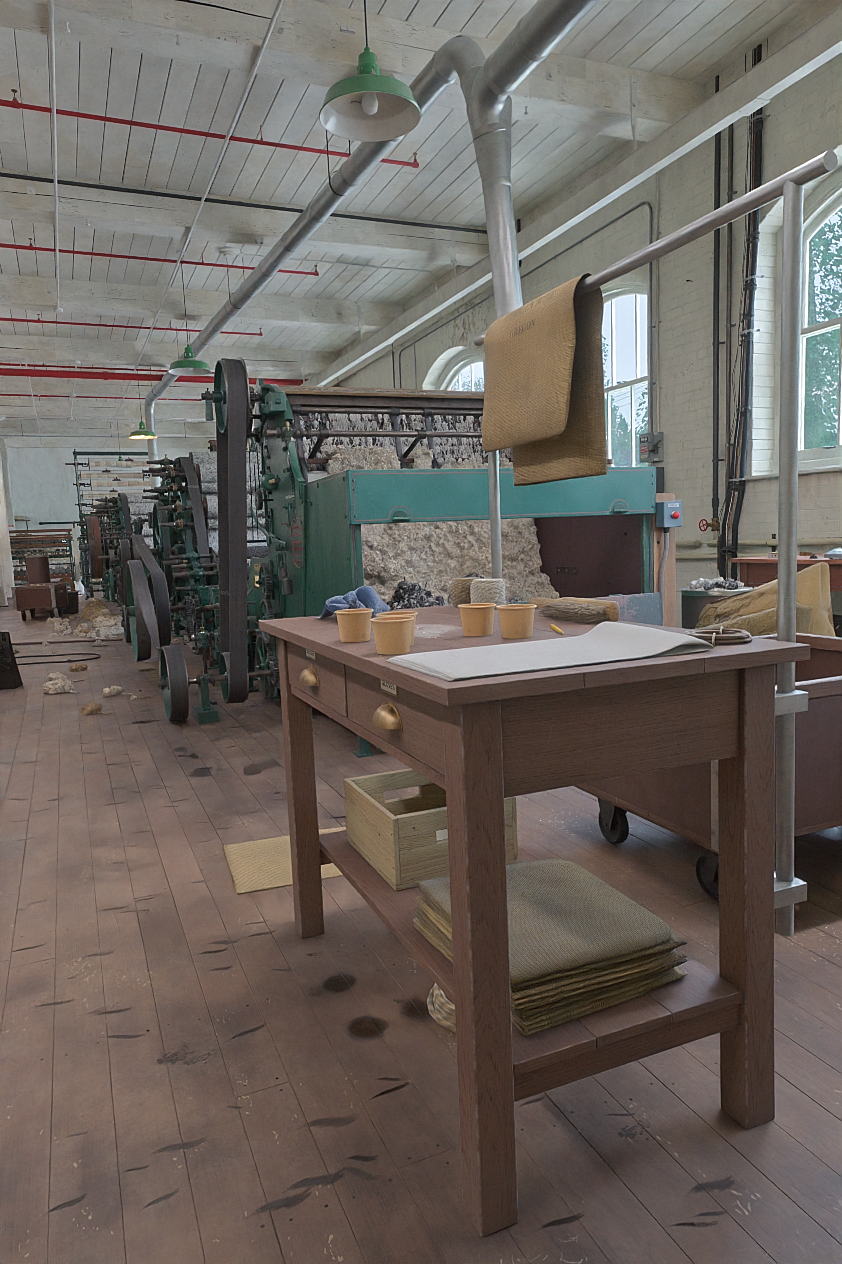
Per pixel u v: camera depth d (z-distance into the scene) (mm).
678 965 1395
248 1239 1220
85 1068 1632
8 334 12301
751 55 5731
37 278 9782
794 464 1320
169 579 7930
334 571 3937
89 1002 1865
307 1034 1705
